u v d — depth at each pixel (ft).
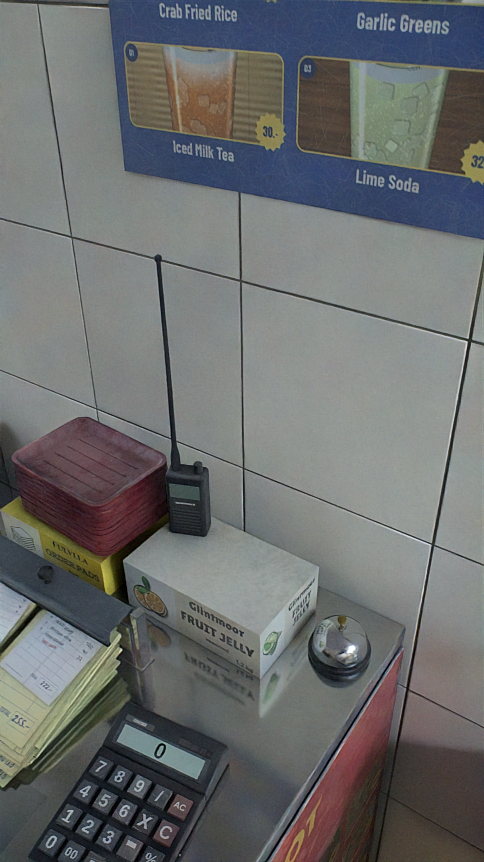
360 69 2.404
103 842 2.622
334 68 2.451
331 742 3.016
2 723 2.977
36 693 3.033
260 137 2.731
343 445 3.224
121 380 3.890
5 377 4.523
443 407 2.842
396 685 3.682
